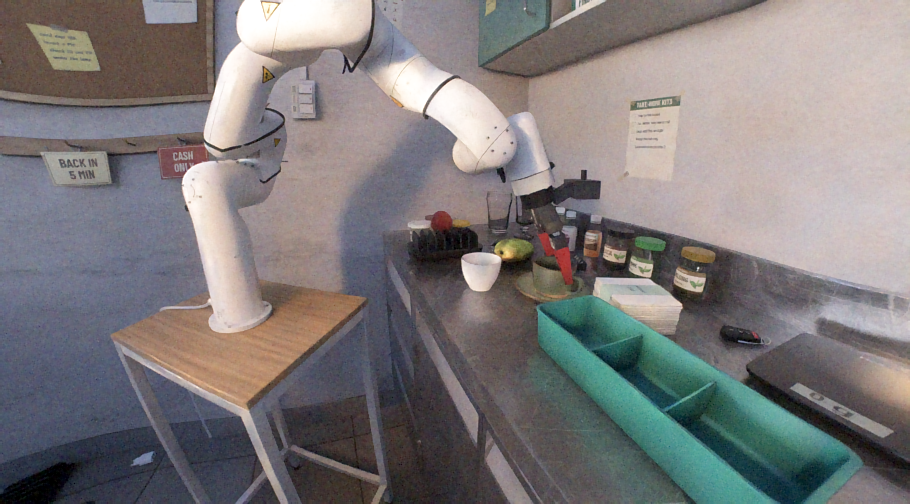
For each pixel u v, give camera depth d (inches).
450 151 43.70
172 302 33.87
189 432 38.05
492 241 37.15
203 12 27.06
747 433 8.40
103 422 32.83
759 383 11.57
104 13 23.56
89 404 31.68
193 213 17.41
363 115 37.91
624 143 30.83
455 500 19.65
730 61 19.44
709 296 21.35
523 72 42.24
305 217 38.39
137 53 25.49
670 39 23.84
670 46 24.00
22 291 26.57
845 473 5.70
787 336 15.00
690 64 22.63
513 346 15.92
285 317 22.07
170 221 31.79
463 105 15.15
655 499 7.37
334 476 36.88
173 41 26.65
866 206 13.54
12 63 22.36
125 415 33.83
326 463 34.16
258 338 19.05
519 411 11.46
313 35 12.77
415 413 31.23
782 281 16.92
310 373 44.01
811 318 15.26
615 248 26.61
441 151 43.19
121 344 16.86
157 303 33.06
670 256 25.60
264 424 14.56
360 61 15.83
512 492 11.61
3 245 25.20
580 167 37.51
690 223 24.87
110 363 31.76
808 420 9.25
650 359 12.92
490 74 42.87
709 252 20.04
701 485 6.79
